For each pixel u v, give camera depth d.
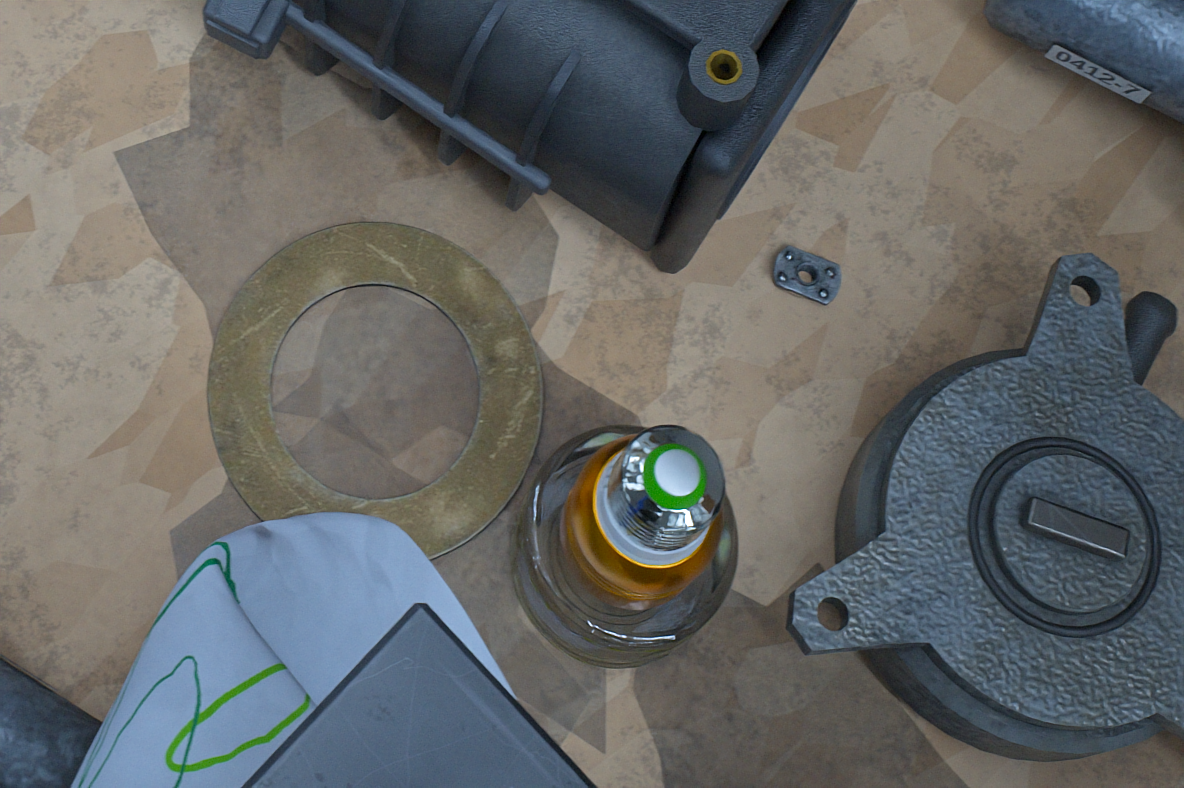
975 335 0.615
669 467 0.484
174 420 0.612
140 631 0.591
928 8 0.653
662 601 0.541
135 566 0.598
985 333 0.615
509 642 0.587
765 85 0.540
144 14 0.659
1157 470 0.553
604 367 0.615
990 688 0.534
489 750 0.358
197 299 0.625
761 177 0.634
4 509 0.604
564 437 0.607
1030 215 0.628
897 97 0.642
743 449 0.605
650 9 0.532
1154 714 0.534
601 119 0.556
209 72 0.652
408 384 0.614
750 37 0.528
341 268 0.626
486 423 0.607
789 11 0.551
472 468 0.603
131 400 0.615
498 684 0.363
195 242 0.632
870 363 0.613
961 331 0.615
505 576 0.593
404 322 0.621
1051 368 0.564
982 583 0.544
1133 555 0.539
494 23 0.560
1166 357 0.611
